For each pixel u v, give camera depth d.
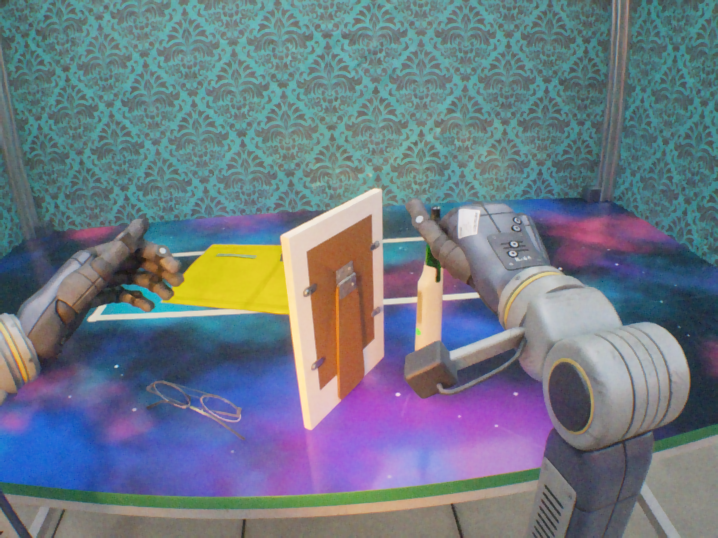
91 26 0.897
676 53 0.811
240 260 0.882
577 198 1.169
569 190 1.163
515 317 0.298
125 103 0.985
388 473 0.428
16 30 0.872
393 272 0.818
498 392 0.525
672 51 0.822
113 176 1.056
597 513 0.239
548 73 1.028
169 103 0.996
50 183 1.045
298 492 0.409
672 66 0.832
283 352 0.616
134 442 0.463
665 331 0.234
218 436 0.476
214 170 1.074
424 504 0.443
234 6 0.918
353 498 0.414
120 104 0.984
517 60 1.012
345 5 0.937
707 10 0.698
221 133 1.038
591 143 1.110
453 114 1.060
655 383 0.213
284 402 0.526
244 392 0.543
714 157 0.753
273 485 0.417
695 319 0.625
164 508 0.424
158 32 0.924
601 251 0.864
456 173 1.123
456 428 0.478
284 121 1.039
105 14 0.890
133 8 0.893
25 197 1.018
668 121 0.878
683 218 0.867
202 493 0.406
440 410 0.504
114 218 1.102
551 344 0.262
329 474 0.429
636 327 0.243
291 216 1.105
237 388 0.550
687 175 0.841
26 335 0.302
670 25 0.809
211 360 0.602
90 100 0.971
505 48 0.998
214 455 0.451
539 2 0.953
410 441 0.465
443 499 0.442
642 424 0.216
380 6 0.943
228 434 0.479
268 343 0.635
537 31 0.983
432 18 0.961
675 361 0.219
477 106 1.055
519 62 1.014
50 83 0.940
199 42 0.945
